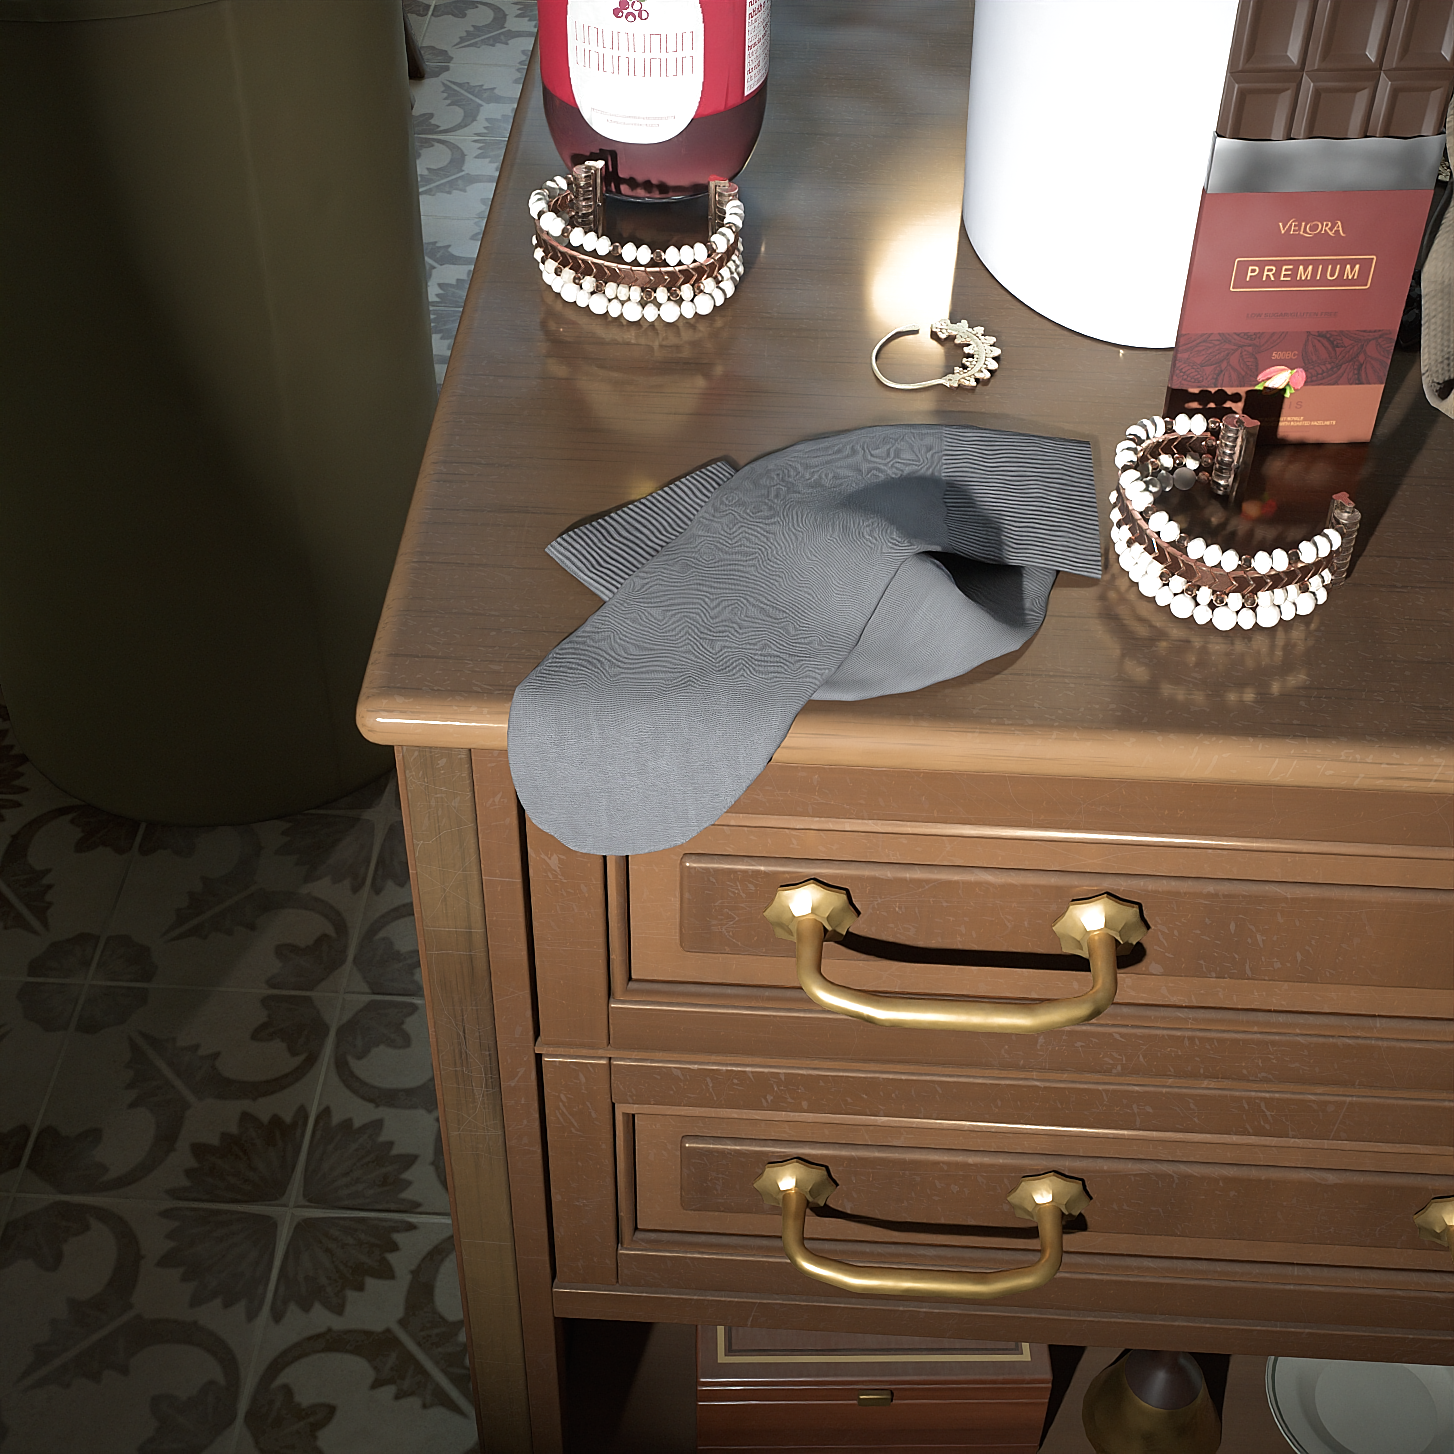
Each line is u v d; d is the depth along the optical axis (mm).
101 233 1462
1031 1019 618
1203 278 631
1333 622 610
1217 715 581
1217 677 592
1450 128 595
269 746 1793
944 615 589
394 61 1559
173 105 1417
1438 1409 977
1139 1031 675
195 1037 1674
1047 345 712
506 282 737
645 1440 970
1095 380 698
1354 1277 759
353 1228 1548
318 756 1824
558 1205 753
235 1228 1547
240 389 1570
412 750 611
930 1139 728
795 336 715
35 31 1366
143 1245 1536
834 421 679
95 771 1819
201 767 1794
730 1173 739
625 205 777
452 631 603
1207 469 663
